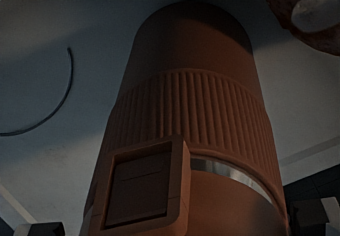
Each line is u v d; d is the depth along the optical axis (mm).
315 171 367
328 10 241
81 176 391
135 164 197
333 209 179
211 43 261
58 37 321
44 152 380
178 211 172
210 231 176
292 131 350
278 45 311
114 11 307
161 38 269
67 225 424
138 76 254
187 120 214
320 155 357
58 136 370
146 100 231
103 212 185
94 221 183
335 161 359
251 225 185
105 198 189
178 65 245
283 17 255
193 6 289
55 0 305
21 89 347
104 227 183
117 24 313
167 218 172
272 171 218
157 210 177
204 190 188
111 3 304
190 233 174
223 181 193
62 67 335
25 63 335
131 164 198
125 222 179
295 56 315
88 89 344
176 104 222
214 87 232
